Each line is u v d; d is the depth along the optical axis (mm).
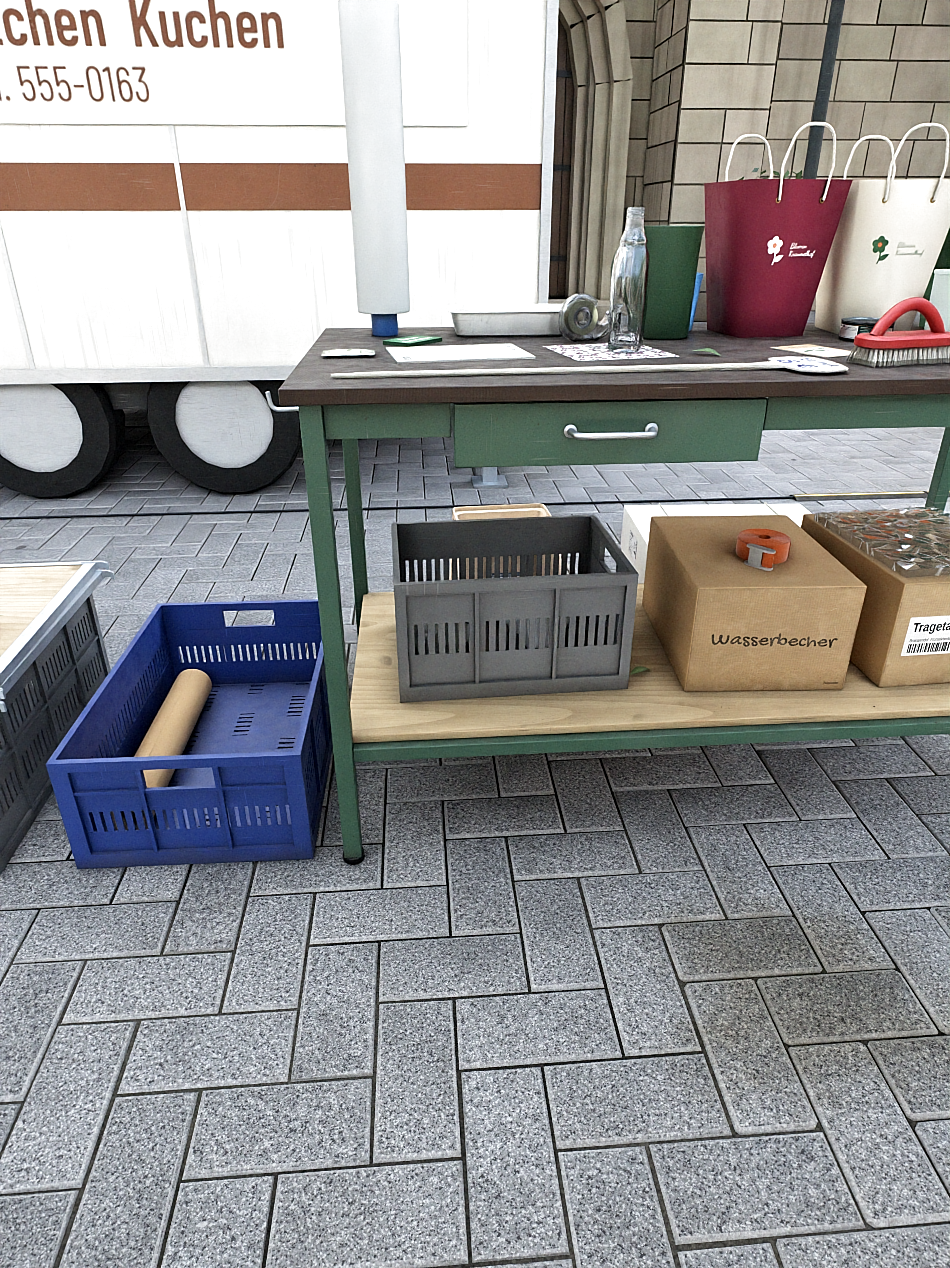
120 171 2657
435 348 1291
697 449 1094
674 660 1463
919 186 1325
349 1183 922
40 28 2467
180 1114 995
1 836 1380
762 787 1565
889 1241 869
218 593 2390
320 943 1235
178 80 2552
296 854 1384
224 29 2502
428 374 1070
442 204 2772
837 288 1446
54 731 1582
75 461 3115
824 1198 908
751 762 1637
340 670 1208
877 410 1097
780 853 1402
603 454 1087
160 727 1594
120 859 1367
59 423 3061
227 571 2537
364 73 1249
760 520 1605
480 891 1323
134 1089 1025
